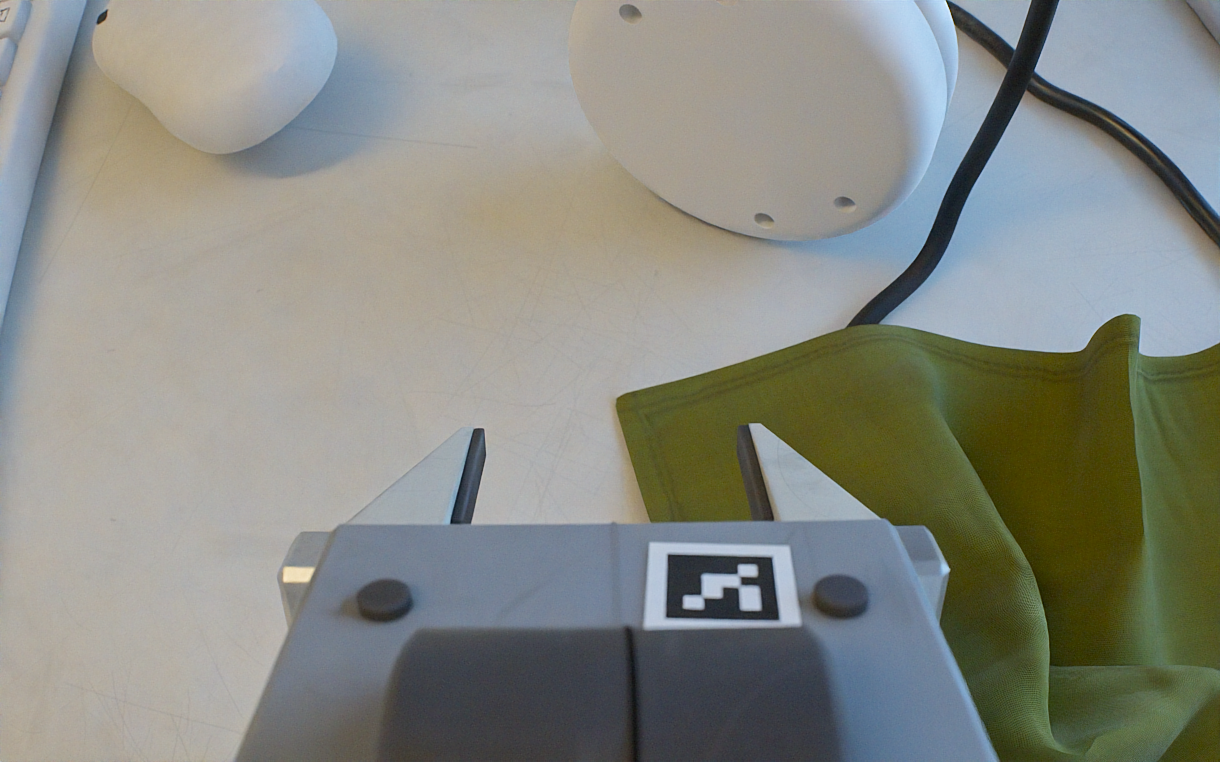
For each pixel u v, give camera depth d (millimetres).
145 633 242
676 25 229
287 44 285
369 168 315
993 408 255
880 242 287
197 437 270
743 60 230
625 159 279
